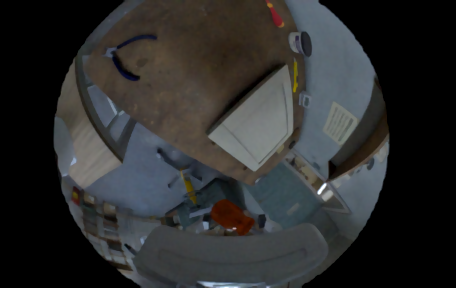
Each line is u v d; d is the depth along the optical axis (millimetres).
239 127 309
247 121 311
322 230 760
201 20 115
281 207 1569
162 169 1369
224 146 317
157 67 147
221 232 1866
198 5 81
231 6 100
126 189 1185
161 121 219
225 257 51
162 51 131
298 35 161
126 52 89
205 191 2050
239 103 260
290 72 314
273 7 102
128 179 1123
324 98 358
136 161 1070
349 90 162
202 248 62
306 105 442
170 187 1550
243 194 2240
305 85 422
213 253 56
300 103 469
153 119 206
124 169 1011
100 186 810
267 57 236
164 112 211
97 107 474
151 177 1343
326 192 2974
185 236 77
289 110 392
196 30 130
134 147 967
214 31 144
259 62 239
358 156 184
